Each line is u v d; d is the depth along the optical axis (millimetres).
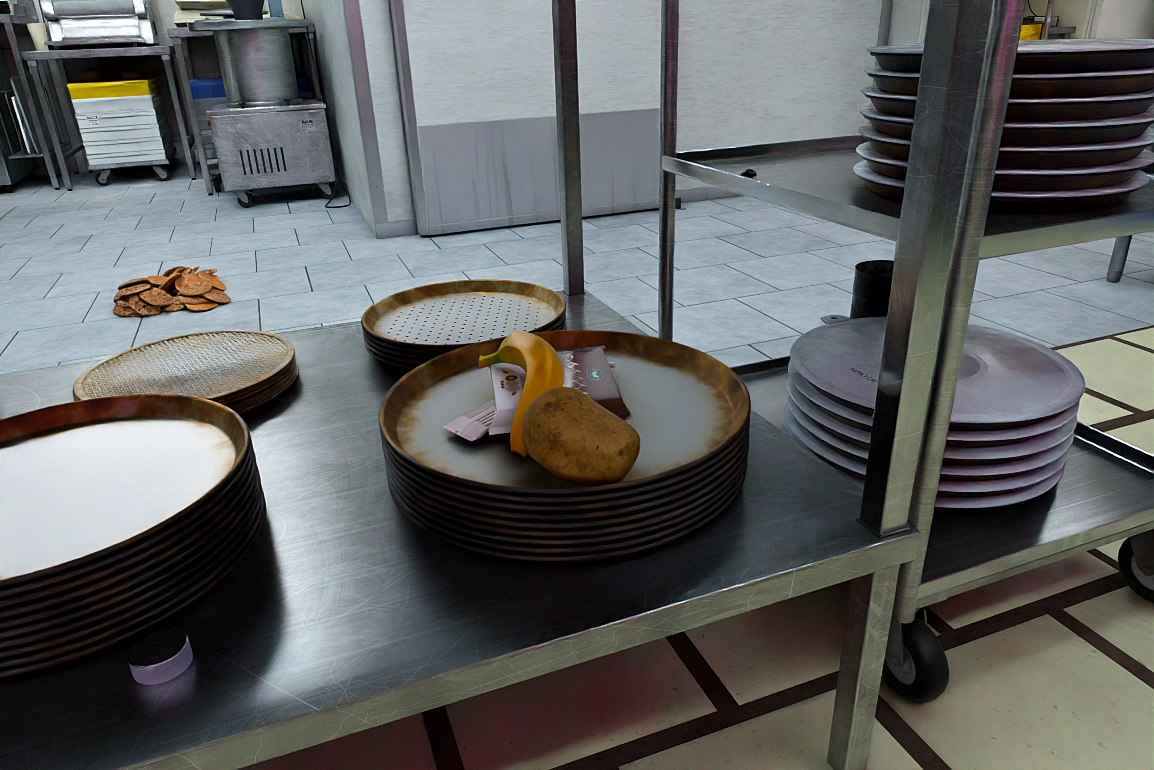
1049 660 975
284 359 1041
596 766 860
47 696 552
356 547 701
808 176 1091
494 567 668
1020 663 973
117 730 523
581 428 622
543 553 654
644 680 969
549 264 2697
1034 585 1104
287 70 3688
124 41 4252
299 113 3689
